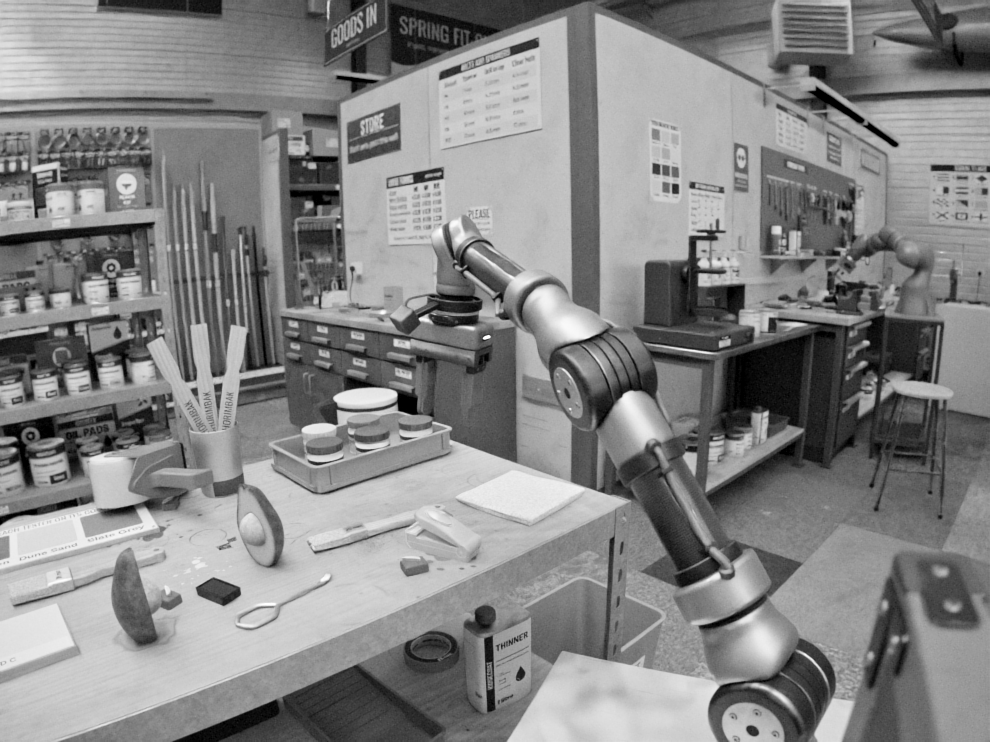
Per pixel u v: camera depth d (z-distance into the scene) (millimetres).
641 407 492
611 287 2838
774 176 3840
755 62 6809
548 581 2360
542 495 934
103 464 844
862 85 5782
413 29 8061
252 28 6610
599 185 2674
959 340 4258
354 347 3303
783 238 3840
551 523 867
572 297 2851
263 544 735
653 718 706
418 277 3737
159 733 484
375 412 2801
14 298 1854
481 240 696
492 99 2983
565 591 1571
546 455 3171
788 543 2540
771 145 3809
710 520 465
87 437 2284
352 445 1155
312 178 6760
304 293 6883
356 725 947
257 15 6608
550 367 535
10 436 2196
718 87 3255
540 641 1528
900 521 2639
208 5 6141
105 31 5472
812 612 2017
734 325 2694
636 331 2711
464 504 939
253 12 6574
